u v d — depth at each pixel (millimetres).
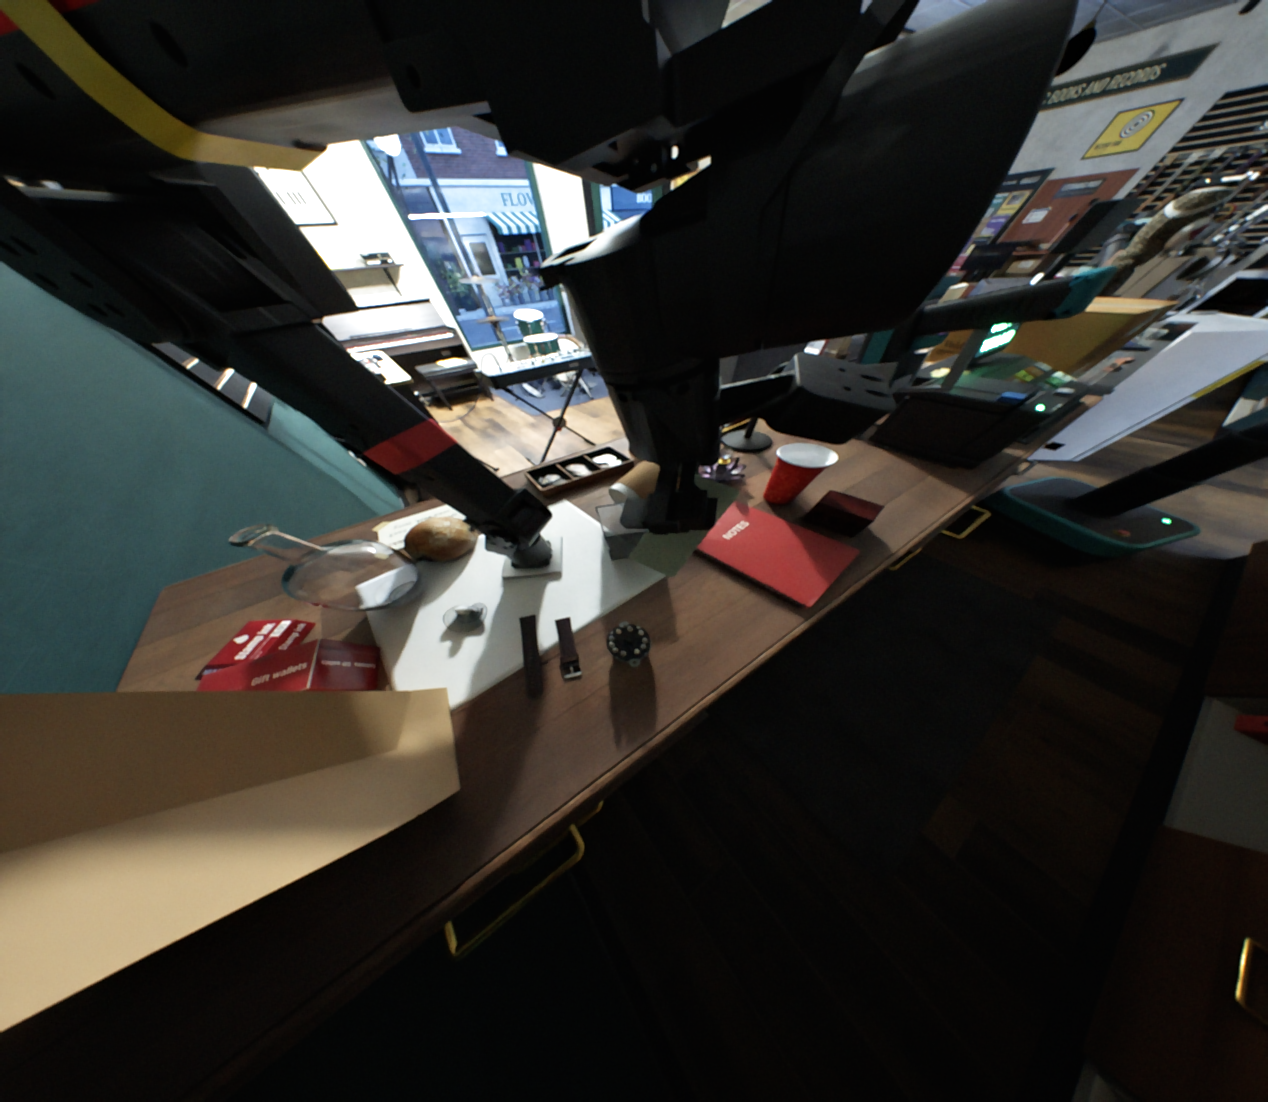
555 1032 438
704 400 131
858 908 686
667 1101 506
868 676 1038
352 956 183
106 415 551
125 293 123
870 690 1006
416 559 416
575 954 563
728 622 330
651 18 55
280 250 877
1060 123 3783
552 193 2804
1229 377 1365
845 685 1021
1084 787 807
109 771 108
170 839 112
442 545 394
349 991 194
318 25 61
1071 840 740
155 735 120
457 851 213
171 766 122
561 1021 456
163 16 65
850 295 77
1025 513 1333
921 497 462
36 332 553
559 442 2520
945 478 493
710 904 703
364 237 2433
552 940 543
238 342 150
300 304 164
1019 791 810
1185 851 626
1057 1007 581
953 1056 557
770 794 836
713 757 905
